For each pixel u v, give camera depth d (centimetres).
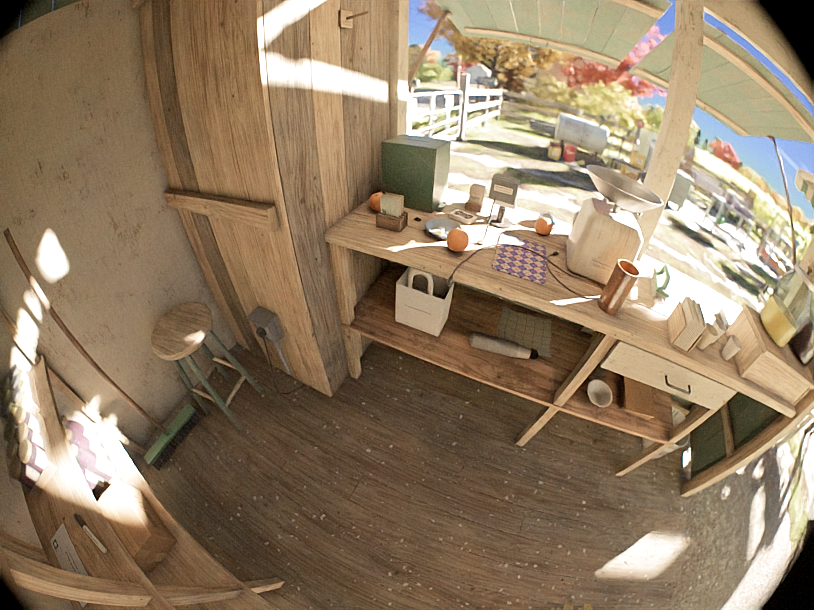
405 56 90.5
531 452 126.4
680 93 45.7
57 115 37.1
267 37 44.8
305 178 79.5
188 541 60.0
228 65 50.3
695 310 55.4
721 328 56.8
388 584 84.3
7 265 36.8
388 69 91.0
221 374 157.0
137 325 103.3
